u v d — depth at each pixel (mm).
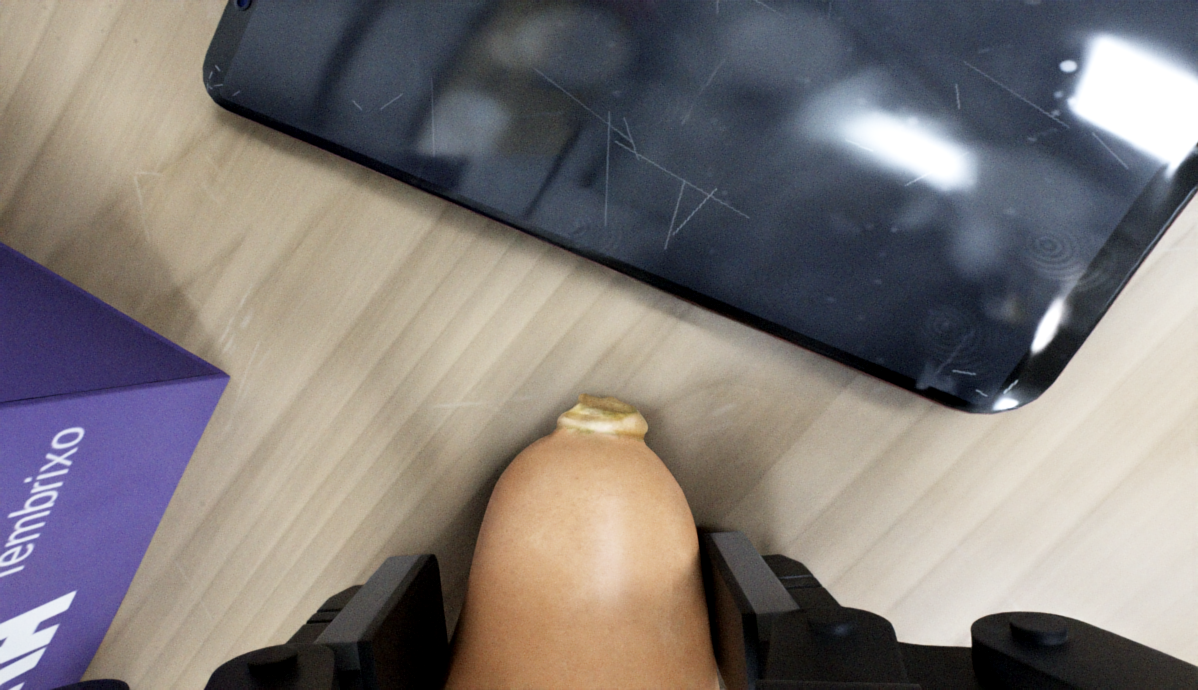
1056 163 100
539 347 134
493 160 123
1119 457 109
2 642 146
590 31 116
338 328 146
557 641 97
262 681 74
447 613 145
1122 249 98
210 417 157
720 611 104
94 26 158
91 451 133
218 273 154
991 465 114
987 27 100
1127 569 110
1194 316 105
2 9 164
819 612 80
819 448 122
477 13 121
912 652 80
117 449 139
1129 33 96
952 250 105
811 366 121
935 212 105
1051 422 111
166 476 157
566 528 103
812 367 121
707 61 111
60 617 155
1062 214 100
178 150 154
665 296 127
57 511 135
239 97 136
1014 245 102
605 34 115
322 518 152
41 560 139
